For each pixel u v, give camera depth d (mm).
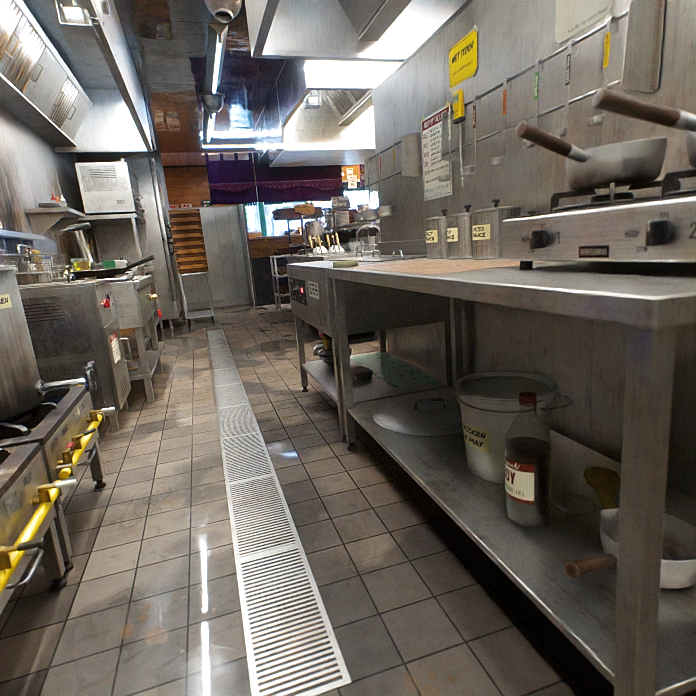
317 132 4937
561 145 922
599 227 857
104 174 4793
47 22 3289
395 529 1515
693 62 1102
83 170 4735
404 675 1014
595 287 701
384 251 2913
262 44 2503
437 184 2247
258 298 7889
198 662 1090
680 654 791
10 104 3320
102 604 1300
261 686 1016
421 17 2888
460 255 1786
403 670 1026
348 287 2056
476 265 1359
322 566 1370
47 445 1379
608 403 1464
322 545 1465
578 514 1180
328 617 1184
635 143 921
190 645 1138
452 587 1250
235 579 1348
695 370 1192
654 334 594
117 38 2899
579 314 688
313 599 1247
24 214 3434
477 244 1642
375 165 2886
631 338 624
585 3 1349
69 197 4821
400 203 2677
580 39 1280
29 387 1537
